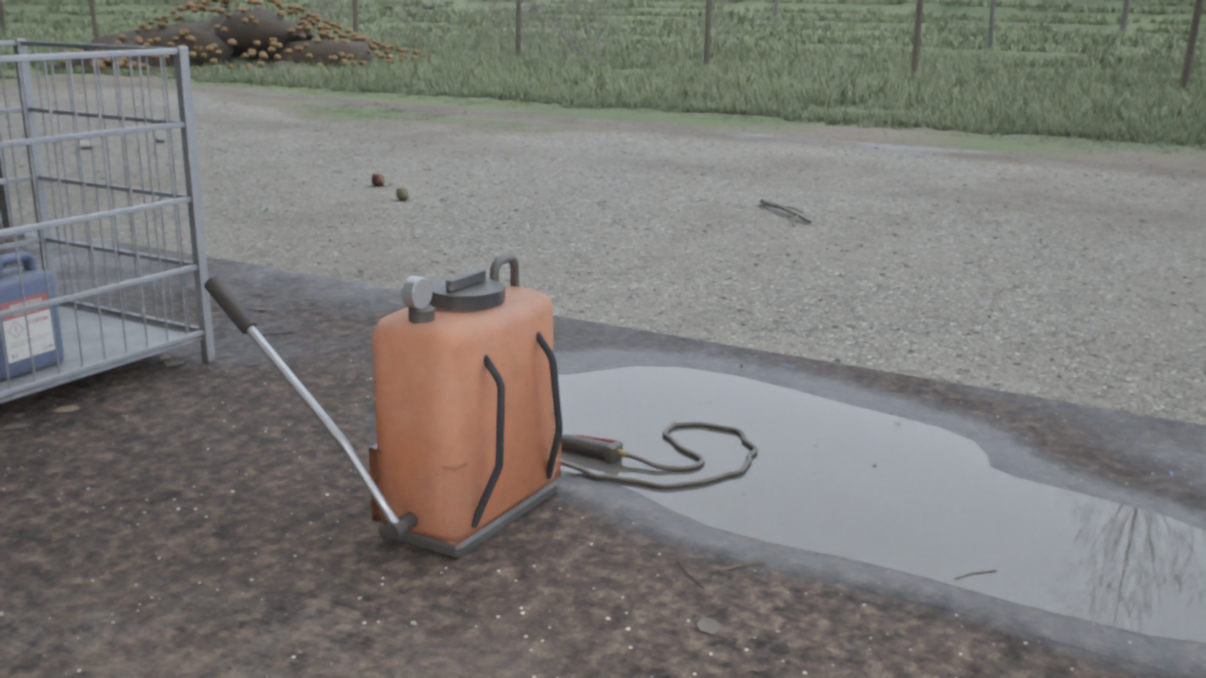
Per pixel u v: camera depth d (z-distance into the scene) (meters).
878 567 1.922
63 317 3.049
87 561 1.905
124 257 4.041
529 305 2.001
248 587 1.830
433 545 1.940
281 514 2.085
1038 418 2.617
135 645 1.664
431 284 1.979
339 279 3.778
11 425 2.478
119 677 1.587
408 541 1.967
